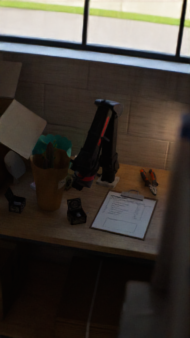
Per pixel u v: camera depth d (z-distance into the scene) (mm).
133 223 2099
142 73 2282
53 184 2051
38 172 2024
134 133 2438
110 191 2294
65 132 2502
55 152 2134
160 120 2380
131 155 2500
